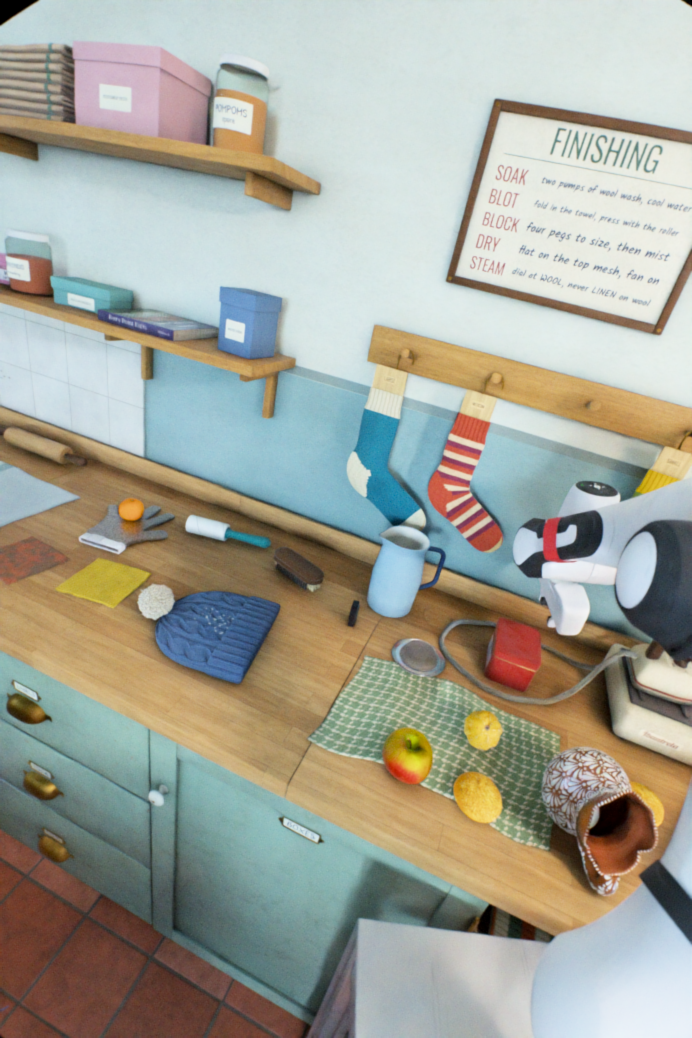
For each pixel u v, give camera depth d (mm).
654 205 815
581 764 703
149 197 1124
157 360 1294
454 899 699
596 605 1138
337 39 881
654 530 400
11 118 951
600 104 793
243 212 1064
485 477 1111
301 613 1054
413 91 873
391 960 607
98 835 1047
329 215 1006
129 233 1177
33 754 1001
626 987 303
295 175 892
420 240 966
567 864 689
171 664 859
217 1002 1134
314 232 1029
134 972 1150
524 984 611
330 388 1156
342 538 1283
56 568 1017
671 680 900
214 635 908
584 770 697
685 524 391
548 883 661
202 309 1190
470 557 1203
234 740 754
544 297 919
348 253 1023
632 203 824
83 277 1272
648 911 330
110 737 861
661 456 909
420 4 819
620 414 948
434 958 617
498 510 1131
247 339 1022
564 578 779
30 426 1528
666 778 860
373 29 857
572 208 856
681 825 344
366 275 1028
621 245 852
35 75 927
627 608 410
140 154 974
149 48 837
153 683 816
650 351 905
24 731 982
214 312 1182
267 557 1214
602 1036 290
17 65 924
